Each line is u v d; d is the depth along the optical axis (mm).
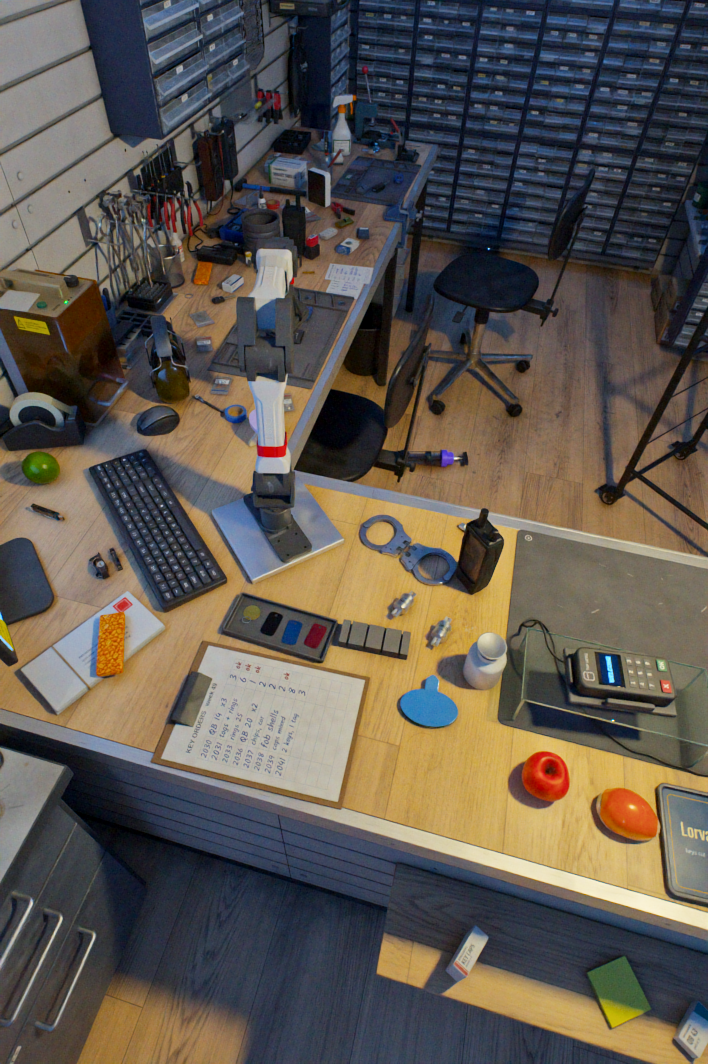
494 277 2668
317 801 962
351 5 3229
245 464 1448
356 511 1364
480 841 936
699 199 3208
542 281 3713
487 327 3363
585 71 3066
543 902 1113
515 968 1059
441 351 2981
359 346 2901
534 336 3321
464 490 2553
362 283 2010
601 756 1028
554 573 1268
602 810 948
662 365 3186
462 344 3248
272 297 1036
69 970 1146
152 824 1485
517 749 1030
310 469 1885
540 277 3744
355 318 1874
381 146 2806
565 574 1268
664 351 3270
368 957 1507
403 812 959
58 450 1456
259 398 1097
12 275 1332
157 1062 1369
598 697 993
